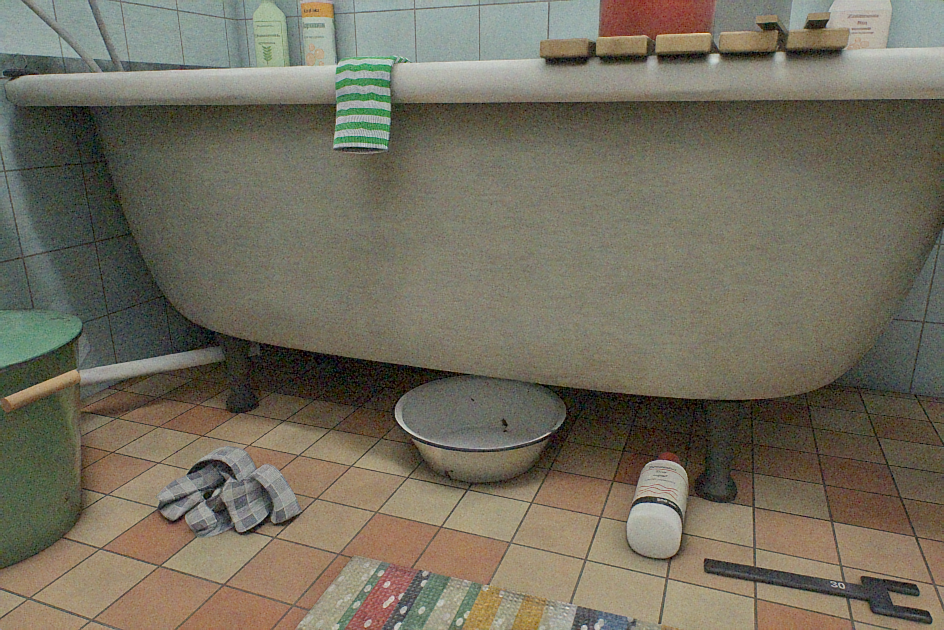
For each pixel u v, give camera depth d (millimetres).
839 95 652
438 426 1183
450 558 866
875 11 1131
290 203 974
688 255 807
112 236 1370
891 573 832
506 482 1038
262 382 1419
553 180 824
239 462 951
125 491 1022
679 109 751
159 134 1031
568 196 824
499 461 1000
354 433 1196
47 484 868
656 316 849
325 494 1010
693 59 683
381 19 1508
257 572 843
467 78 767
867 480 1035
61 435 876
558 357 920
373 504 984
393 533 917
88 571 847
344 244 965
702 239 796
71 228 1283
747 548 880
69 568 853
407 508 973
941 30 1157
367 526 933
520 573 837
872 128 722
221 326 1153
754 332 831
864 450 1124
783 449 1129
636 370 894
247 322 1111
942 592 799
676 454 1116
